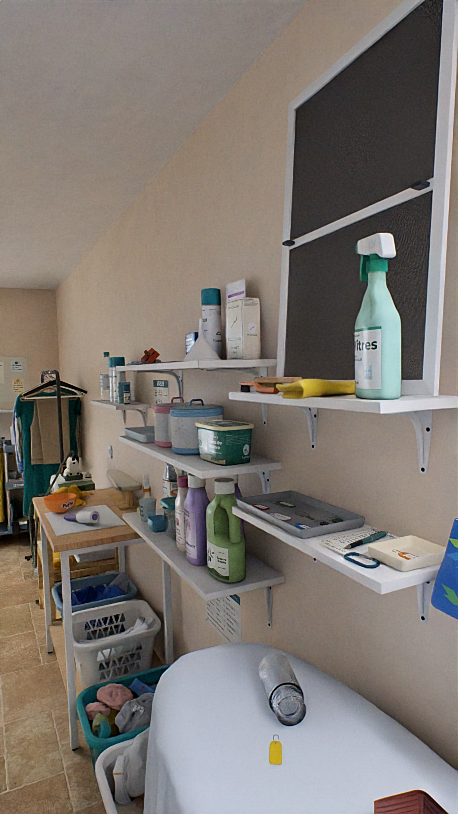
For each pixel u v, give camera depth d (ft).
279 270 4.484
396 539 3.105
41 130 5.856
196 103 5.357
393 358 2.659
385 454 3.426
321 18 3.773
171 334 7.070
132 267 8.615
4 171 7.004
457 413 2.889
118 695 6.551
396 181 3.203
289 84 4.189
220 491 4.594
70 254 11.989
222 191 5.403
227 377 5.547
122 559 9.925
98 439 11.975
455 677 3.006
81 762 6.770
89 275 11.849
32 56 4.490
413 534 3.240
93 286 11.520
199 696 3.466
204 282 5.958
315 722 3.217
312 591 4.302
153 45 4.384
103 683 6.897
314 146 3.935
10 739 7.234
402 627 3.374
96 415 12.028
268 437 4.821
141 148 6.400
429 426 3.066
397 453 3.326
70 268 13.585
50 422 12.806
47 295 16.828
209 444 4.621
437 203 2.763
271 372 4.705
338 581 3.970
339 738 3.073
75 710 6.954
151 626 7.790
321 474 4.093
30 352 16.697
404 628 3.358
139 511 6.736
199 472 4.315
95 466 12.485
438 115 2.771
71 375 14.982
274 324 4.610
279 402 3.446
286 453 4.550
